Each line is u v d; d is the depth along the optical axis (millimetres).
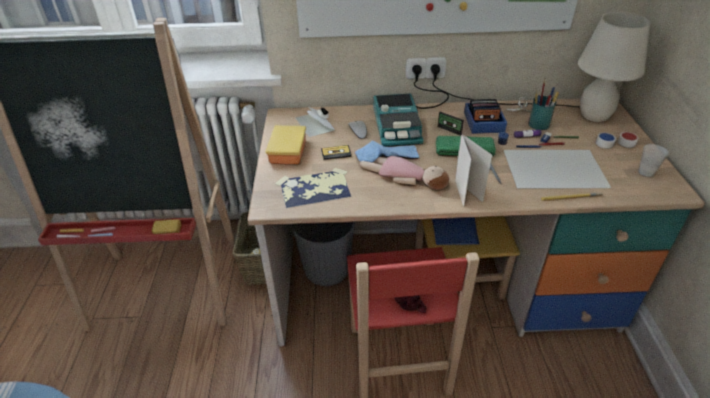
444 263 1422
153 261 2410
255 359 2005
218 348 2045
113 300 2238
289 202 1608
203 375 1956
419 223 2308
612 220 1640
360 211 1573
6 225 2407
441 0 1819
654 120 1868
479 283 2280
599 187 1641
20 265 2404
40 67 1556
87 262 2412
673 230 1680
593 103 1885
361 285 1430
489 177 1692
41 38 1551
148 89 1603
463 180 1566
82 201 1802
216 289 2020
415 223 2506
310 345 2050
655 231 1679
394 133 1823
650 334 1907
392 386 1910
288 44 1914
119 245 2494
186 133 1687
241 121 2204
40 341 2083
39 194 1781
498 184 1663
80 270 2374
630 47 1705
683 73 1699
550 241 1719
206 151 1923
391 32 1887
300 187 1664
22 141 1678
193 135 1857
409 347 2036
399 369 1744
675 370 1778
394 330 2098
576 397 1866
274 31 1880
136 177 1761
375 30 1880
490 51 1963
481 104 1925
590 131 1892
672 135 1768
